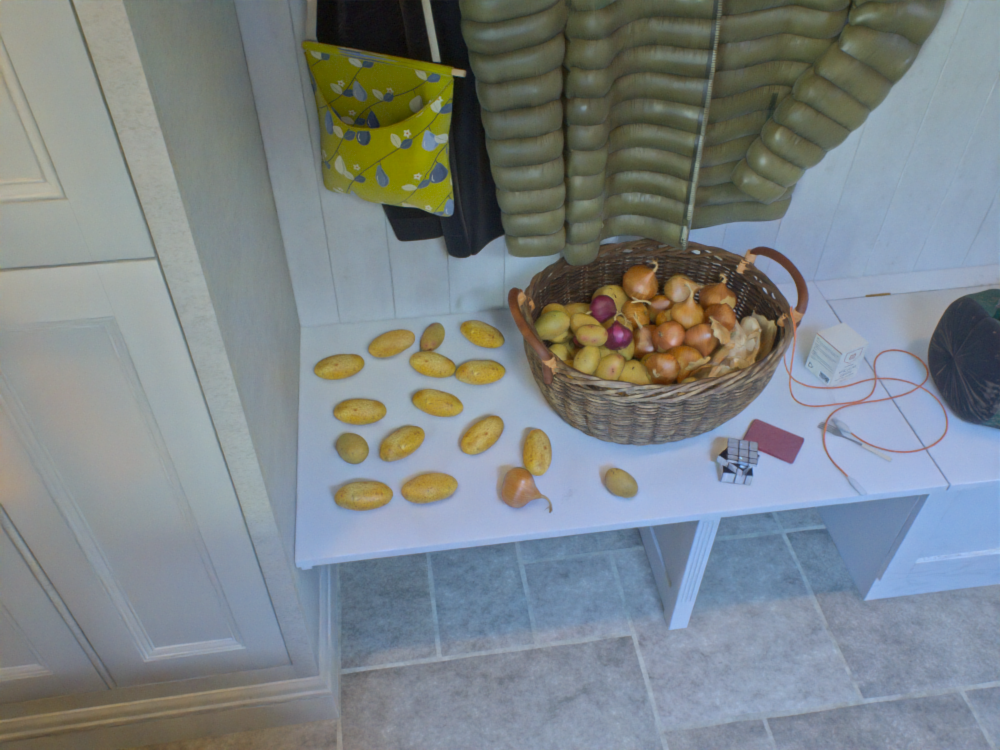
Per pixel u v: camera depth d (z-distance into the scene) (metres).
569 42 1.464
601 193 1.651
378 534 1.577
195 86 1.094
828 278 2.120
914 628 1.983
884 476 1.679
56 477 1.246
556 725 1.817
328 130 1.596
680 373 1.700
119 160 0.916
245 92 1.512
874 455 1.717
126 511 1.325
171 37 0.989
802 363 1.907
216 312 1.081
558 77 1.465
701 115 1.574
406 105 1.566
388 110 1.589
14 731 1.683
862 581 2.030
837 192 1.942
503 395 1.834
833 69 1.571
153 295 1.041
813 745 1.791
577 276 1.871
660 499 1.636
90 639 1.527
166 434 1.205
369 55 1.495
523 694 1.865
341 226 1.817
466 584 2.060
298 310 1.956
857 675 1.900
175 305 1.055
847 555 2.088
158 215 0.967
